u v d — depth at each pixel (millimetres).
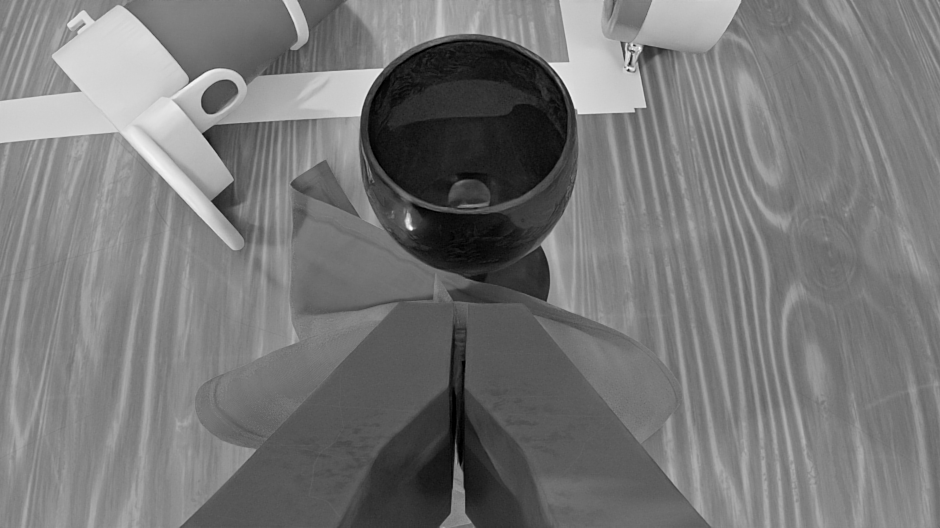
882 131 290
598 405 73
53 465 240
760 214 275
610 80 303
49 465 239
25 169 294
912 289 259
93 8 333
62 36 326
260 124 298
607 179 283
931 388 242
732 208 276
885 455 233
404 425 70
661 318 258
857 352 250
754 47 310
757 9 320
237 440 133
